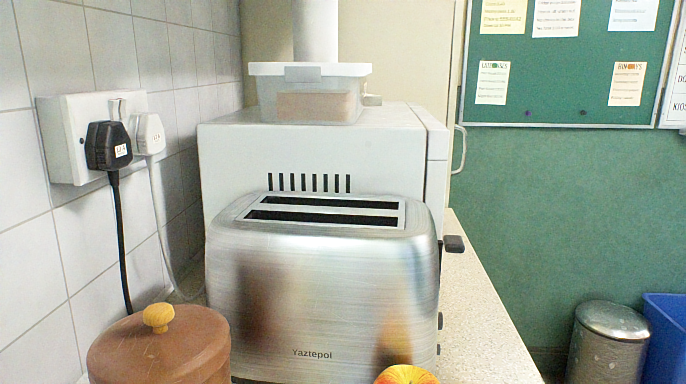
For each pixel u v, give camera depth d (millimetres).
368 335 453
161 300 668
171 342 342
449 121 1074
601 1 1468
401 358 459
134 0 580
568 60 1526
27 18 402
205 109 834
